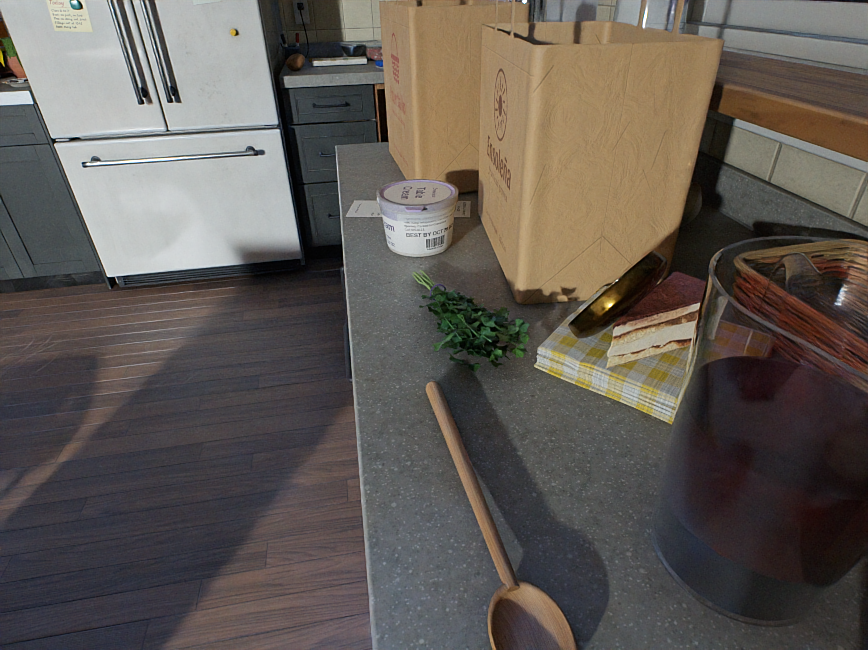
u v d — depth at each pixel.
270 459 1.661
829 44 0.710
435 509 0.397
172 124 2.197
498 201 0.714
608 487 0.411
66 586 1.317
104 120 2.142
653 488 0.409
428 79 0.862
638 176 0.569
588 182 0.567
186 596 1.292
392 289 0.681
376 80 2.347
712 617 0.326
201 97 2.163
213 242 2.496
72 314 2.420
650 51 0.502
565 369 0.520
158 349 2.175
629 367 0.491
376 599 0.339
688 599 0.336
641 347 0.491
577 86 0.512
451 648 0.314
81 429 1.788
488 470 0.427
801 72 0.652
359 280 0.703
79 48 1.999
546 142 0.539
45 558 1.383
